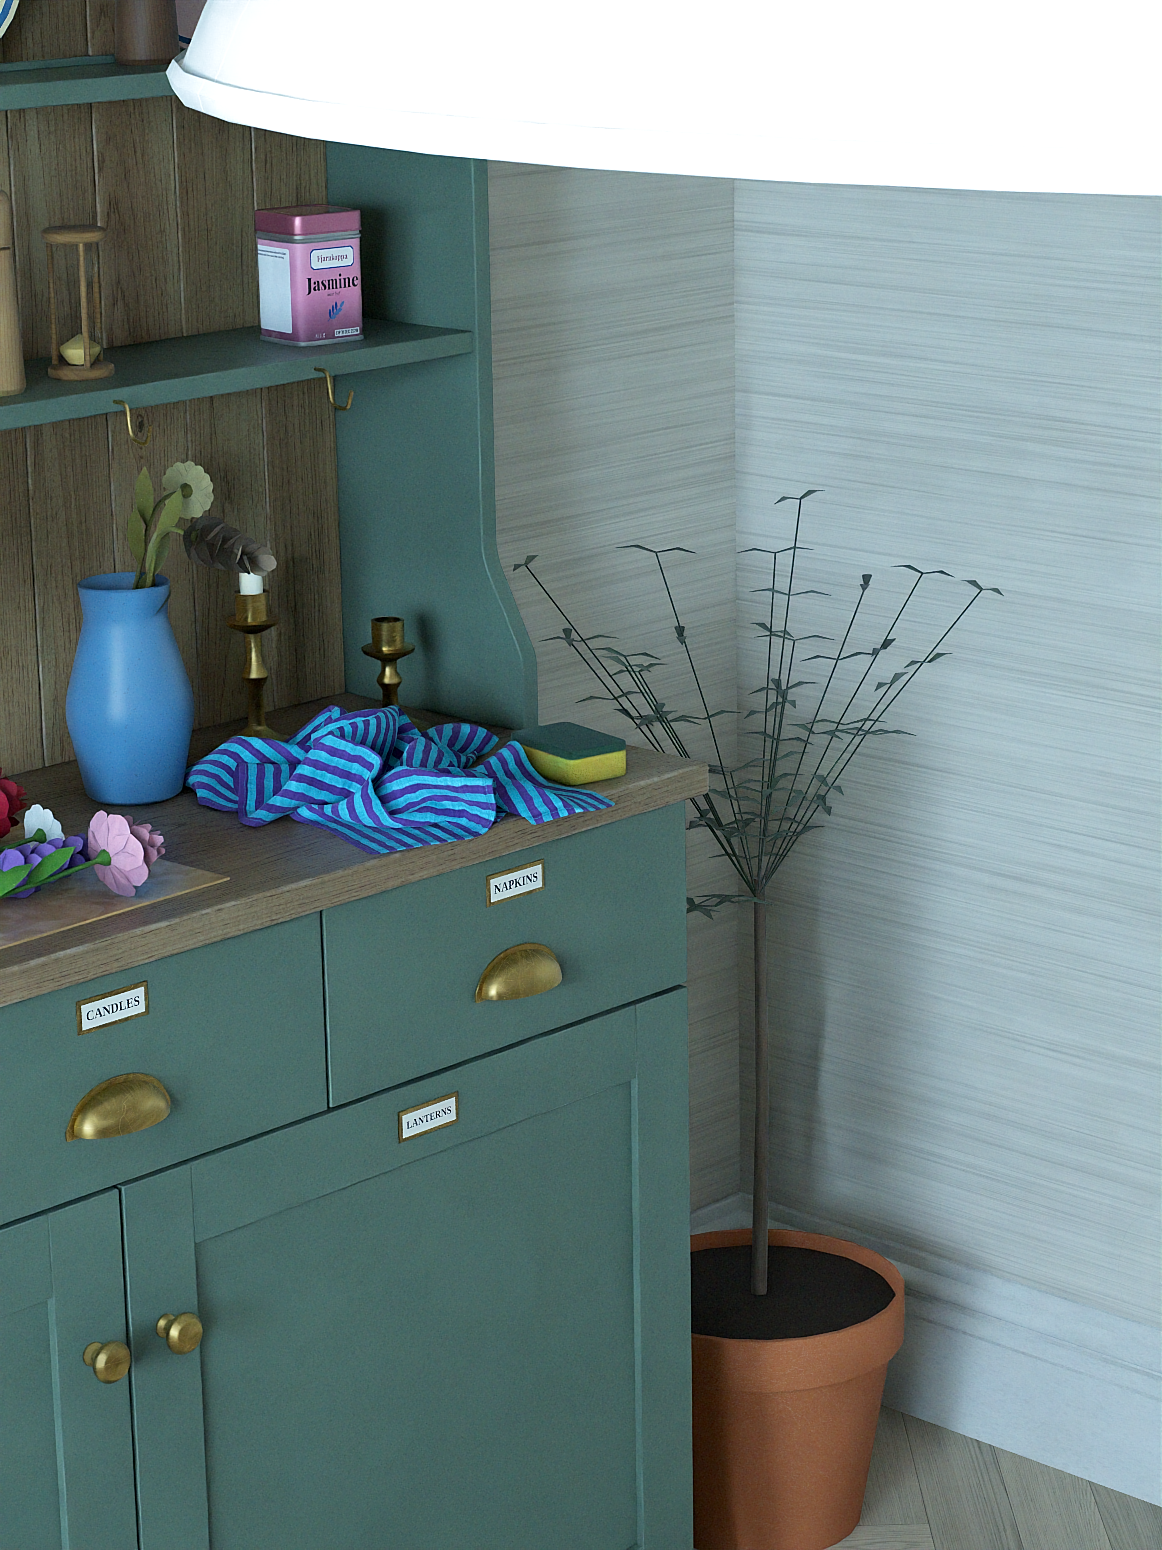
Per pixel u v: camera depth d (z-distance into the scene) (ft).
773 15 1.409
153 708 10.301
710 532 13.013
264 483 11.280
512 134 1.473
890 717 12.779
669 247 12.607
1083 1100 12.519
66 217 10.554
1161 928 12.139
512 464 12.229
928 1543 12.330
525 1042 10.485
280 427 11.286
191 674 11.193
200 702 11.242
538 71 1.479
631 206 12.436
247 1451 9.974
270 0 1.688
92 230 10.050
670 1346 11.179
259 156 11.041
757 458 12.969
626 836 10.636
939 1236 13.108
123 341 10.782
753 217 12.758
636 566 12.760
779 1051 13.478
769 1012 13.473
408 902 10.030
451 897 10.149
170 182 10.810
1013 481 12.196
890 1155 13.195
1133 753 12.076
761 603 13.095
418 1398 10.436
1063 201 11.828
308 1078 9.866
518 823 10.228
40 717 10.796
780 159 1.383
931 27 1.370
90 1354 9.442
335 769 10.239
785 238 12.676
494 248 11.998
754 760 11.961
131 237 10.739
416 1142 10.214
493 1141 10.482
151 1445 9.674
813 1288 12.376
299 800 10.186
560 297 12.261
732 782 12.653
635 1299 11.050
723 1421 12.031
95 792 10.419
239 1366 9.897
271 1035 9.739
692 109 1.420
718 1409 12.019
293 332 10.695
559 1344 10.842
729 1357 11.895
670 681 12.992
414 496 11.271
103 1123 9.273
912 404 12.431
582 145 1.442
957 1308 13.062
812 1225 13.504
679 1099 11.012
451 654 11.298
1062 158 1.327
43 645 10.757
